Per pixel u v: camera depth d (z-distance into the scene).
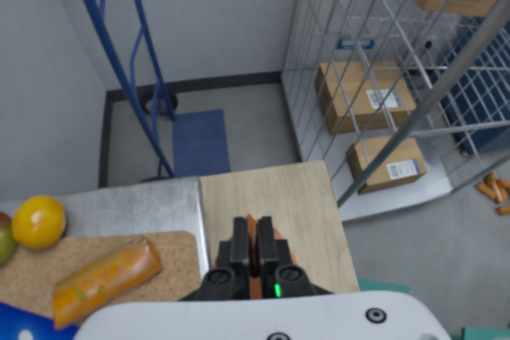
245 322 0.068
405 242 1.406
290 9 1.244
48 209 0.266
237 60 1.453
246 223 0.142
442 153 1.687
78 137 1.017
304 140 1.364
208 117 1.506
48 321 0.247
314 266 0.425
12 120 0.605
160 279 0.302
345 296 0.080
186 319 0.067
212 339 0.062
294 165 0.491
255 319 0.069
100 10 0.536
